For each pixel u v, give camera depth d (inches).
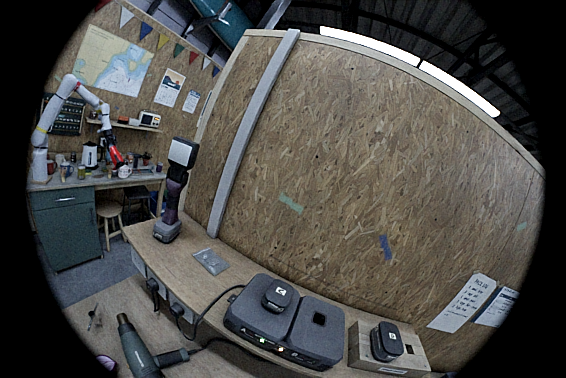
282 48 16.40
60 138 22.67
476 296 11.02
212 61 70.28
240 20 56.65
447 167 12.98
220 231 21.82
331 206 17.31
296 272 19.05
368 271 16.46
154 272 11.56
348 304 17.35
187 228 20.50
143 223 16.30
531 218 7.75
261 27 18.73
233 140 20.07
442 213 13.45
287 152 18.22
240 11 53.29
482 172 11.21
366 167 15.95
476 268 11.47
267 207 19.41
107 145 29.18
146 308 14.18
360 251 16.66
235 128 19.88
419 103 13.39
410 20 45.90
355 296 17.04
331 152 16.88
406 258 15.01
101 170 35.68
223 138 20.49
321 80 16.42
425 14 38.58
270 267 20.03
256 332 8.94
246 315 9.89
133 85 41.23
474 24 24.98
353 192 16.54
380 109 14.92
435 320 13.22
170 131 70.57
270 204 19.27
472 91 38.17
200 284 13.30
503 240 9.88
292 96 17.53
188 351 11.54
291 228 18.77
